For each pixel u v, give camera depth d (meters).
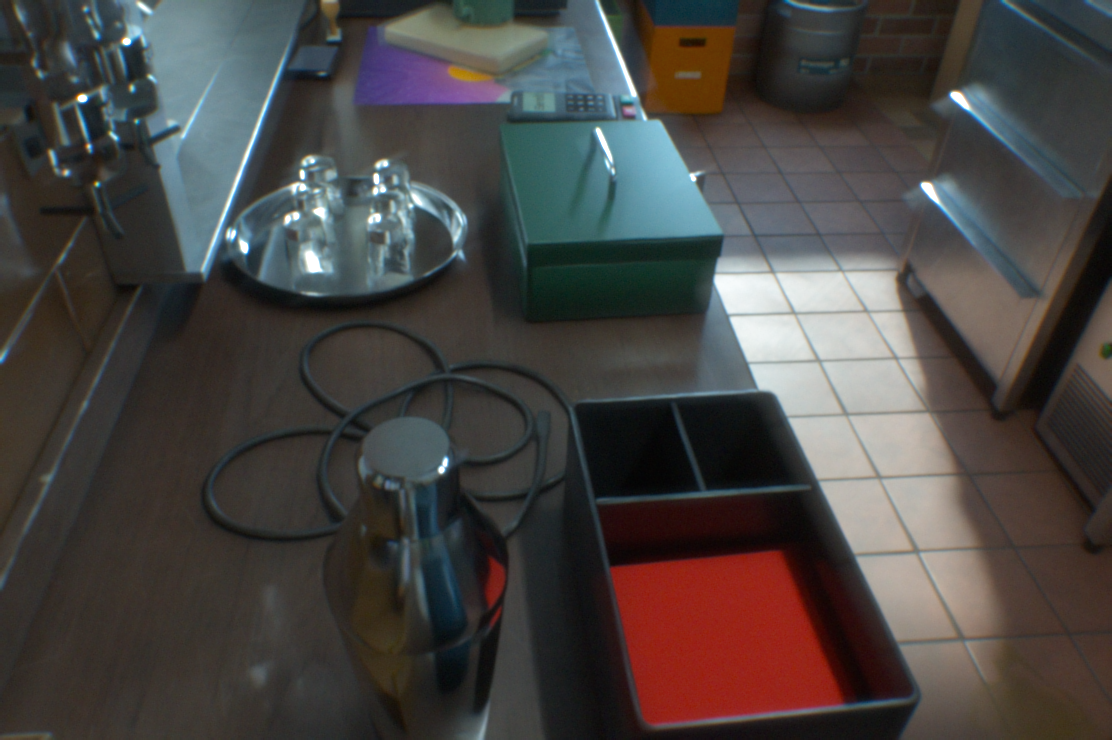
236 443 0.703
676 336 0.833
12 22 0.601
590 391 0.768
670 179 0.888
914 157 3.232
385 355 0.796
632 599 0.543
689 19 3.211
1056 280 1.879
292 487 0.669
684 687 0.499
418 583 0.385
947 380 2.240
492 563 0.410
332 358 0.790
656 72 3.326
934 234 2.361
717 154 3.192
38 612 0.577
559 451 0.709
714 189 2.983
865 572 1.762
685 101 3.407
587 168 0.900
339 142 1.123
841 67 3.409
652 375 0.788
